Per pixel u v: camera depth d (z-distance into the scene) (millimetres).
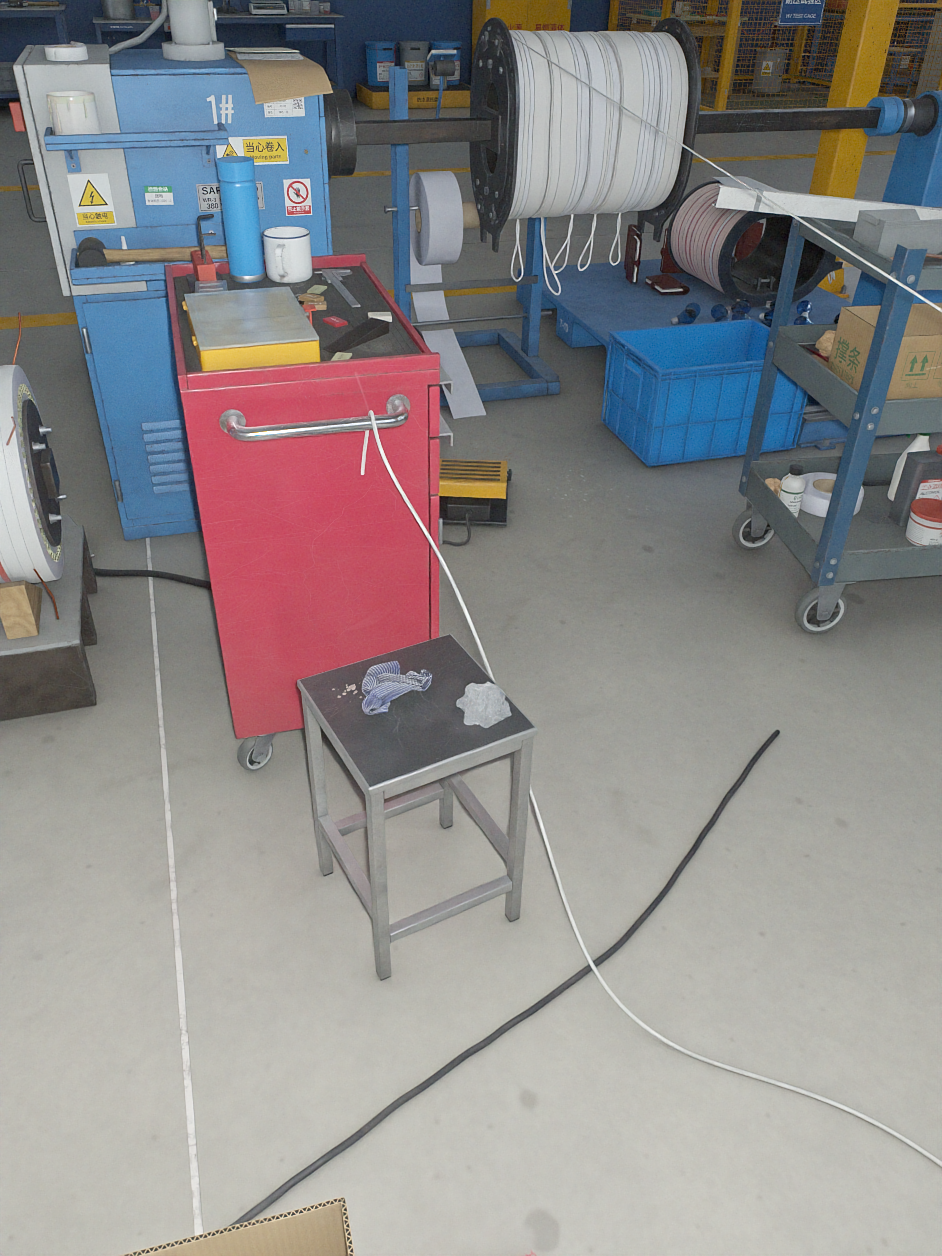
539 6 9708
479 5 9744
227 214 1826
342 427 1479
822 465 2604
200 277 1814
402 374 1527
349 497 1623
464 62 10218
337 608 1741
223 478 1543
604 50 2449
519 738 1393
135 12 9170
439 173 3297
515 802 1487
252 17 8962
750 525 2638
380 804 1328
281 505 1597
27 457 1881
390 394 1540
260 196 2275
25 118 2059
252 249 1862
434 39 10017
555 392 3564
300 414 1518
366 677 1436
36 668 1998
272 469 1557
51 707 2060
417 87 9745
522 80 2385
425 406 1568
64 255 2226
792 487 2411
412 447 1603
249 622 1707
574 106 2441
